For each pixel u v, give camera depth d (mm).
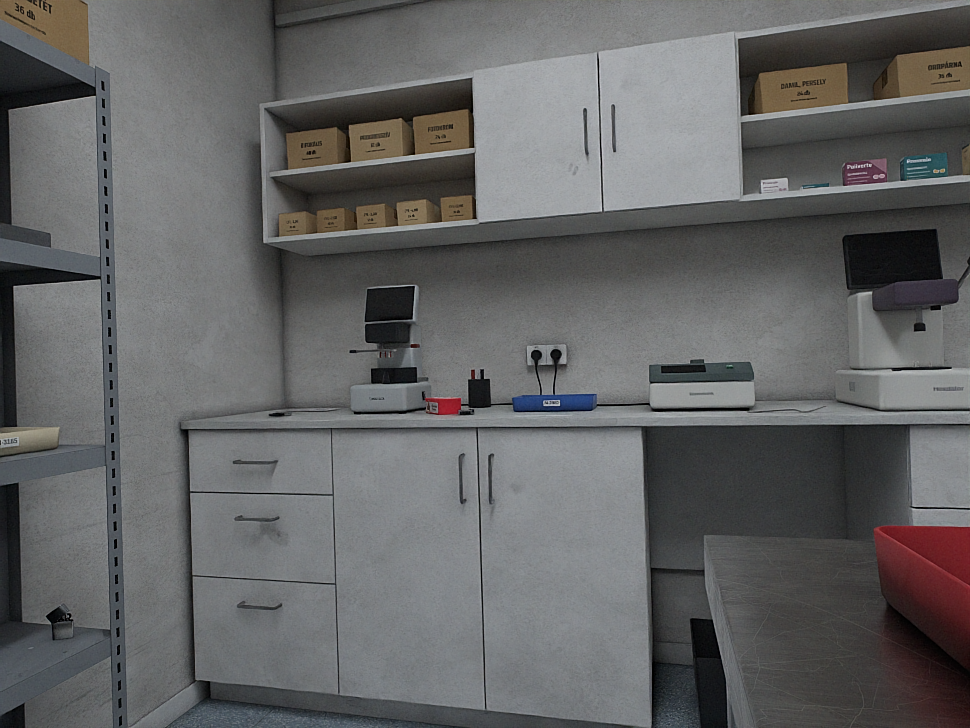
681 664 2302
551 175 2090
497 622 1845
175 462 2077
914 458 1583
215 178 2312
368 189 2586
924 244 1950
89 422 1768
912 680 307
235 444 2056
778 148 2209
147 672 1938
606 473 1768
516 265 2455
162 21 2082
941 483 1569
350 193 2606
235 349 2392
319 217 2349
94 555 1770
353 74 2619
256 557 2039
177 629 2063
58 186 1697
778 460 2192
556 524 1802
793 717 279
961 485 1559
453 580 1878
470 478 1864
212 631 2079
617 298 2362
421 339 2550
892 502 1712
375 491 1937
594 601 1777
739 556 509
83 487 1743
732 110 1953
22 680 1216
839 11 2177
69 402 1709
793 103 1967
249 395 2465
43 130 1660
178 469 2089
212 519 2078
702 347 2289
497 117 2134
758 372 2243
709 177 1970
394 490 1922
